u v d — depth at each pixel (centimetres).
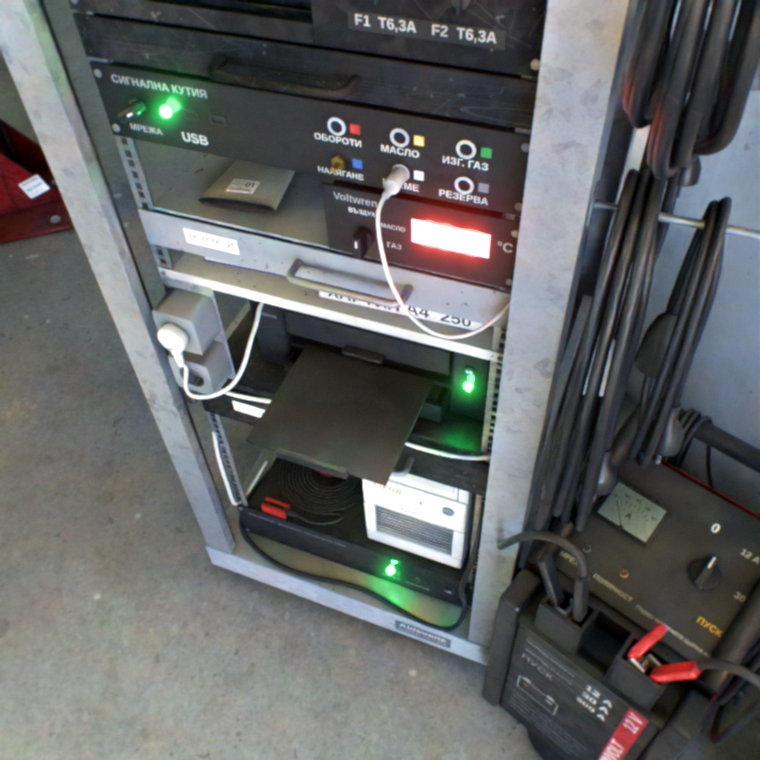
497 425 89.0
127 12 73.4
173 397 113.9
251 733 136.9
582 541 106.5
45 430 186.0
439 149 71.1
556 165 61.9
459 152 70.4
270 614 151.9
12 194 242.1
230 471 139.2
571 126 59.0
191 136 81.7
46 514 169.7
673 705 96.3
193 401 127.3
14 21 72.7
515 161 69.0
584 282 144.2
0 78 311.8
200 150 82.7
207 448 180.3
